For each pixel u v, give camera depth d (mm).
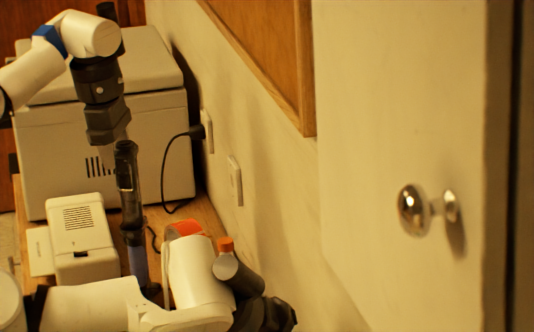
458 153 675
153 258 2479
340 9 875
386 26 772
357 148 883
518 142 639
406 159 770
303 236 1812
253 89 2041
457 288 710
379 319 892
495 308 678
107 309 1374
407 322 822
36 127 2594
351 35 856
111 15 2050
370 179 860
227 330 1467
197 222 2400
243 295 1459
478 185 651
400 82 760
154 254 2497
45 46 1978
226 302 1415
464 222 681
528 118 634
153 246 2521
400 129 774
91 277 2324
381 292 876
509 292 682
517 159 643
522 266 670
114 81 2060
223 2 2121
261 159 2061
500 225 657
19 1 4319
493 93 625
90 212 2534
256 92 2018
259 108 2012
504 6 608
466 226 679
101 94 2055
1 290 1318
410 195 682
